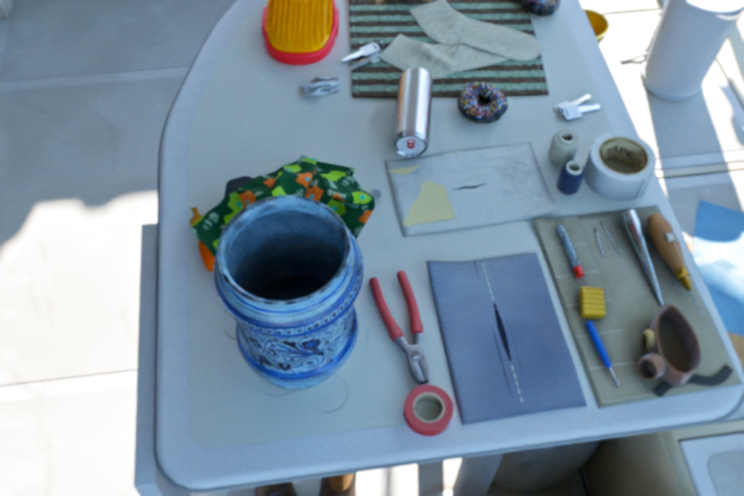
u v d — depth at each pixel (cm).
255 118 129.4
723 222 152.9
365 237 116.4
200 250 112.5
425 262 114.1
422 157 125.3
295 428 99.6
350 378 103.6
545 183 122.8
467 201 120.5
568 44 141.1
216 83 133.8
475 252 115.3
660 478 131.5
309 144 126.5
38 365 181.7
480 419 100.4
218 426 99.5
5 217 205.2
